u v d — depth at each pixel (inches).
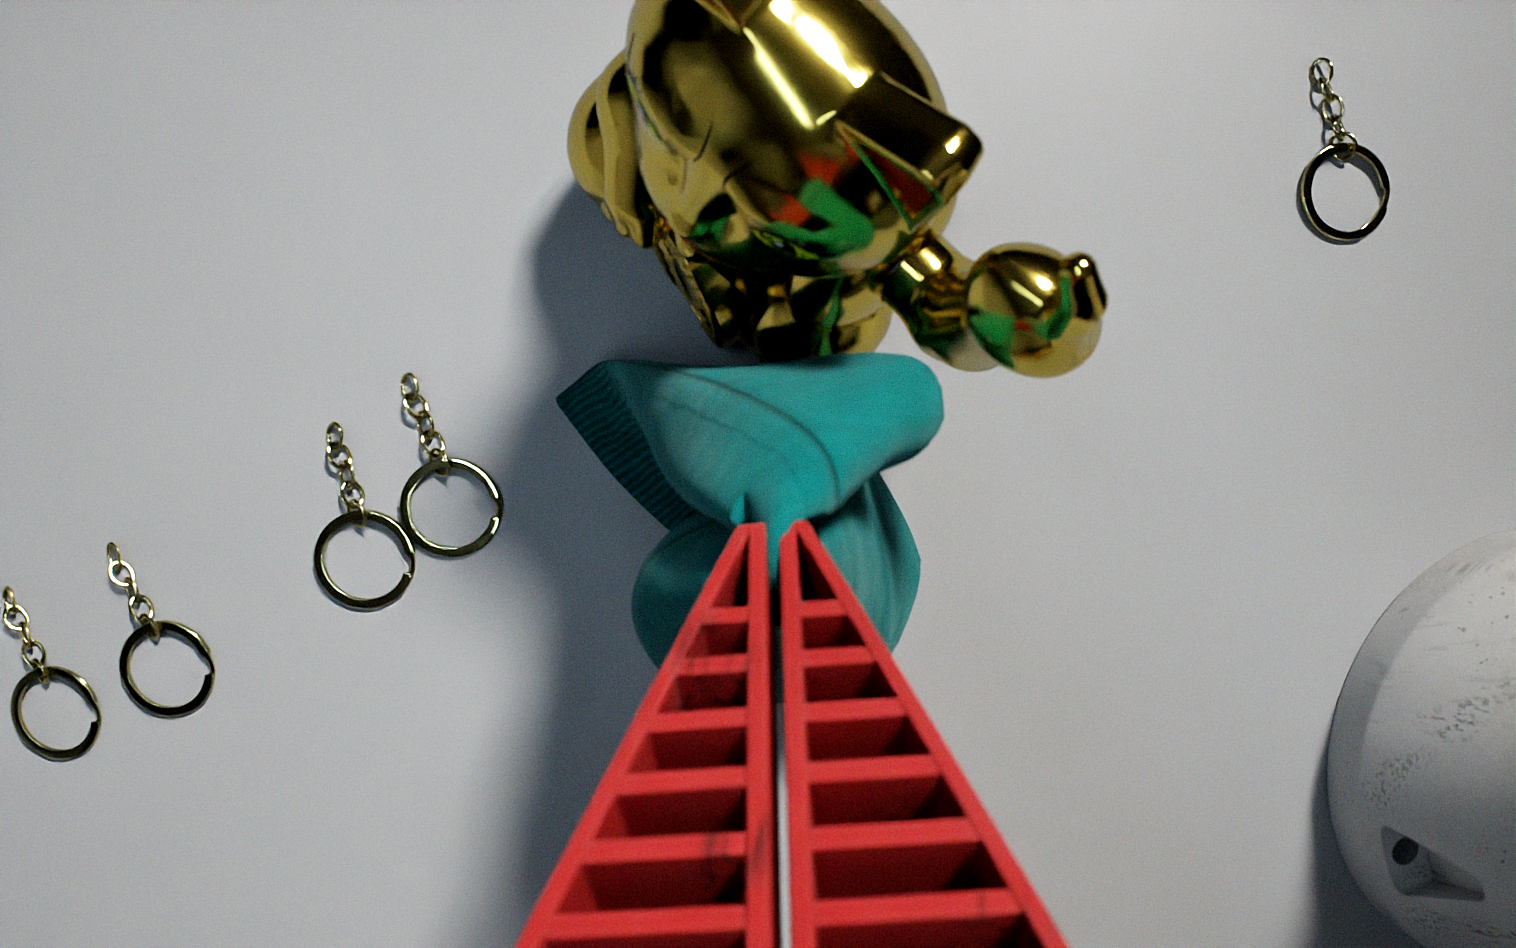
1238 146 13.08
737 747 5.64
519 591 13.16
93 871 13.23
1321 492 13.41
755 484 7.01
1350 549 13.48
